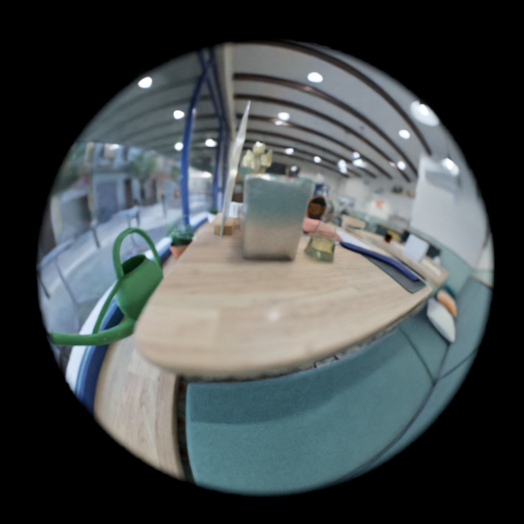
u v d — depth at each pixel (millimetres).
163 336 80
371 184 4036
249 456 81
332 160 3977
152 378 181
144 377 173
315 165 5314
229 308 120
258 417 172
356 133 1563
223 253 218
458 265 598
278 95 1048
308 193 164
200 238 270
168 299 114
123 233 206
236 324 105
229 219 354
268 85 785
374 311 130
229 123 1661
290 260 223
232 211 482
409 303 143
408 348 283
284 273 185
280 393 227
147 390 148
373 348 322
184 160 695
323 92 725
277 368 87
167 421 105
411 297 159
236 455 79
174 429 98
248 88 865
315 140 2711
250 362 78
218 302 124
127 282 216
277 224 183
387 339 344
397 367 233
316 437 119
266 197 159
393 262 279
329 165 4714
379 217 4015
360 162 1810
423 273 346
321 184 5475
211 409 171
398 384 178
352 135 1770
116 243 186
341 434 110
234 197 3853
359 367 272
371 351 313
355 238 504
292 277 178
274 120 1924
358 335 101
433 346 231
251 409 188
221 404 187
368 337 110
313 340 98
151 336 76
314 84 596
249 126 2379
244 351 85
